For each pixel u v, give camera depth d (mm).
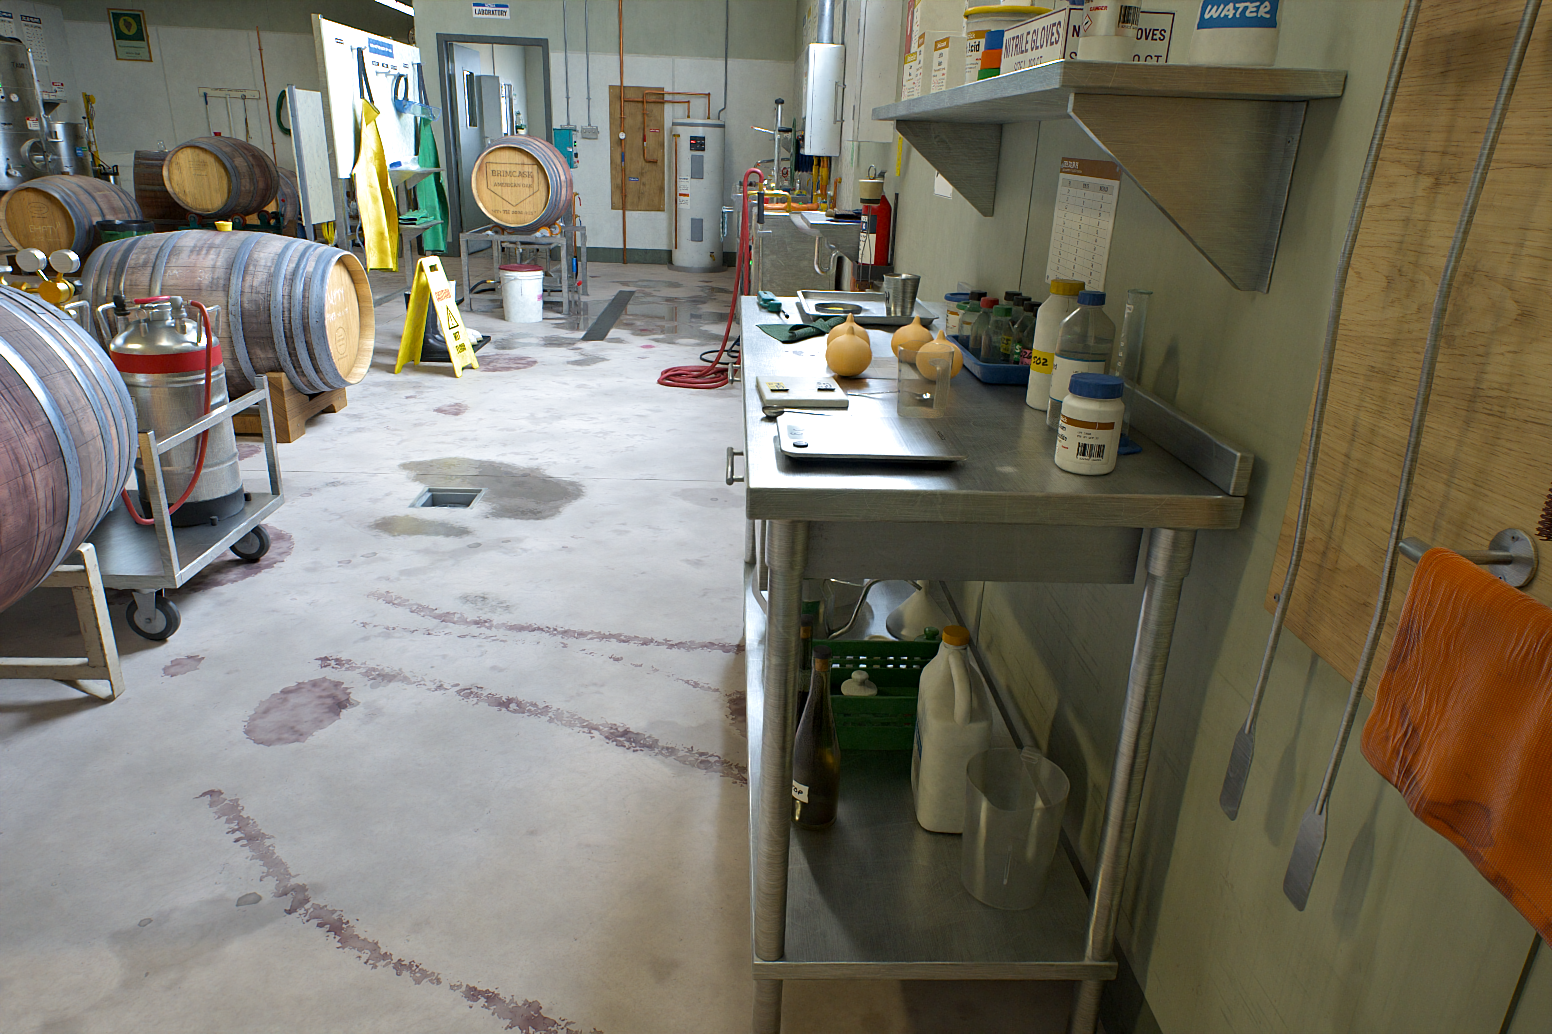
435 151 6359
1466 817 666
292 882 1747
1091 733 1591
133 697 2287
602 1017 1502
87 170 12506
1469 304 777
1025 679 1942
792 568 1129
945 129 2191
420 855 1822
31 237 7936
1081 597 1647
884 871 1504
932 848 1557
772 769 1227
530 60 14258
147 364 2572
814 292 2370
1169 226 1348
